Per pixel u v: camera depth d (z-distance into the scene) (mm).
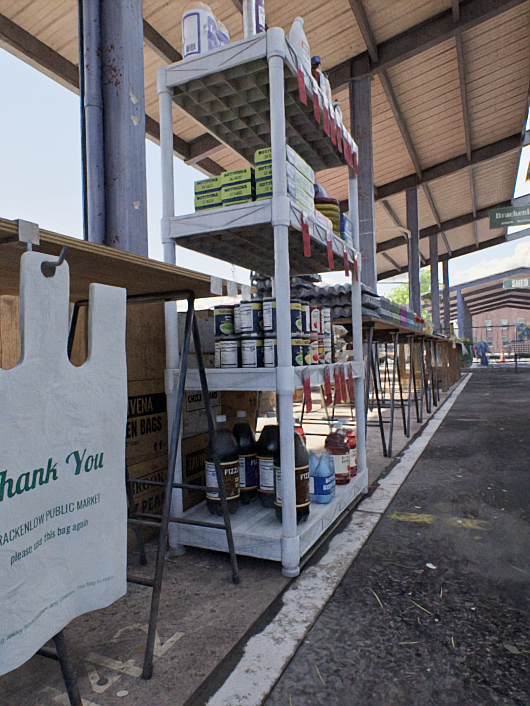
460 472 2244
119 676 860
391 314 2716
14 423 514
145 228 2211
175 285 978
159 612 1075
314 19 6052
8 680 859
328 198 1720
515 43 7423
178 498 1391
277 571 1262
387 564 1287
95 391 621
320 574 1241
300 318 1356
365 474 1930
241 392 2025
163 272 829
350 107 7007
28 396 532
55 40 5522
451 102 8737
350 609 1065
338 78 7088
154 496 1529
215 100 1555
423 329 4102
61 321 574
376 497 1892
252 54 1274
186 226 1365
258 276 2388
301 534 1264
